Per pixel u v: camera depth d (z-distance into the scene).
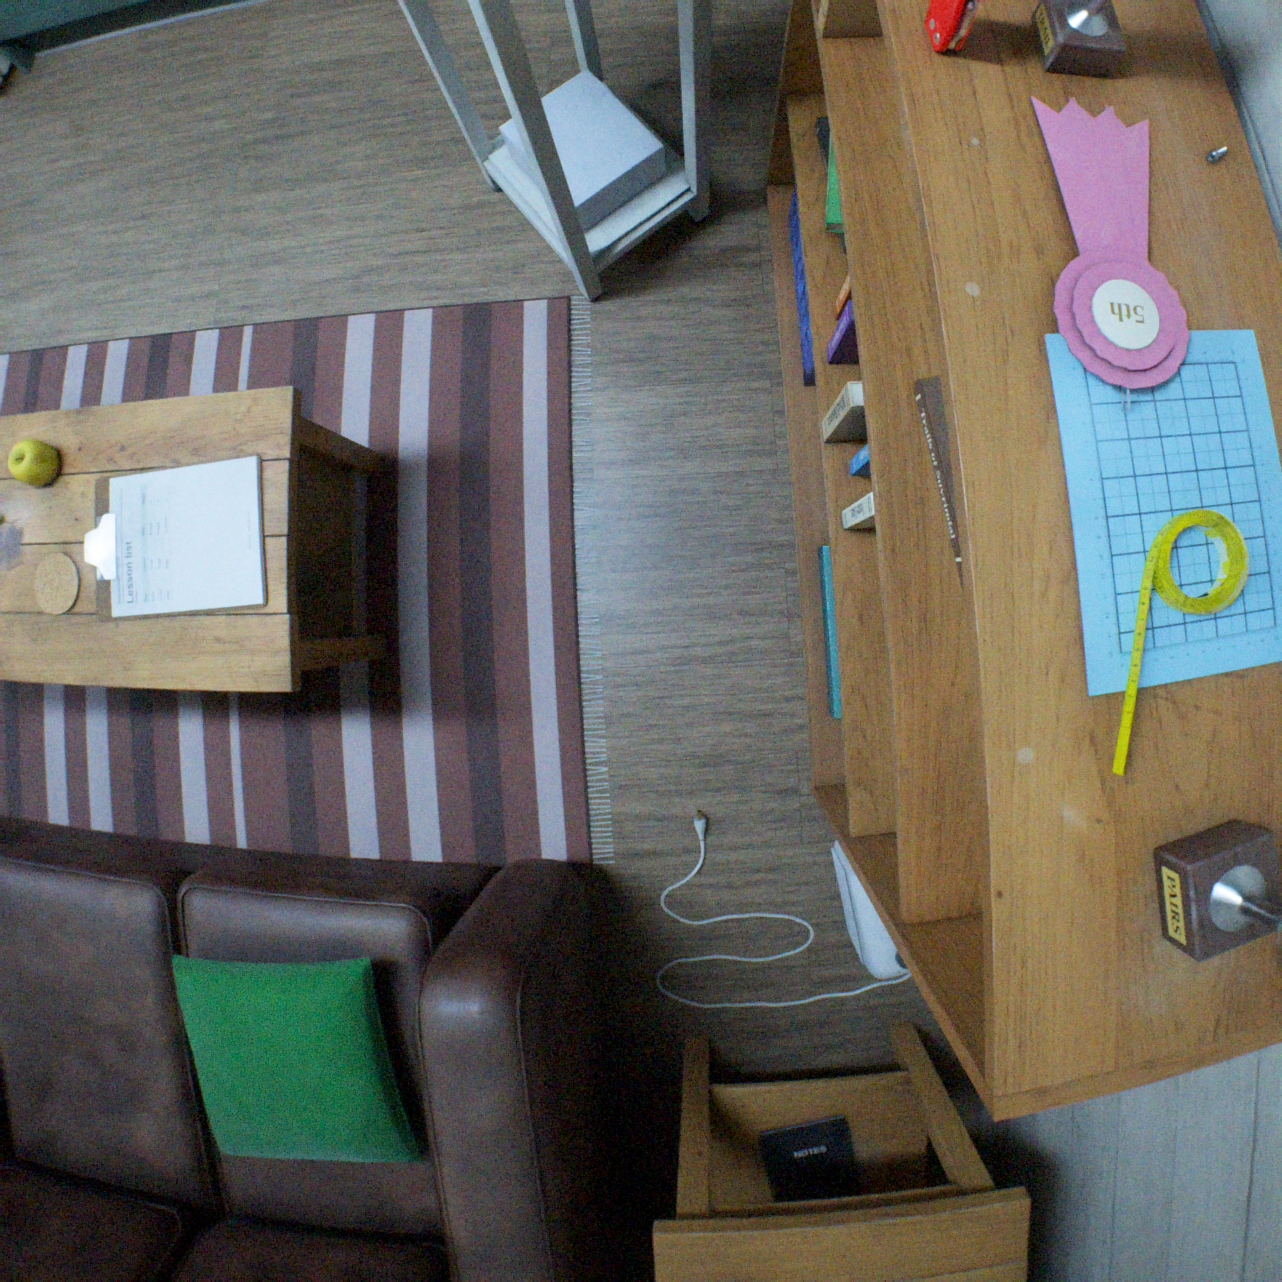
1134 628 0.457
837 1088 1.082
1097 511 0.473
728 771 1.367
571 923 1.019
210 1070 0.772
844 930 1.300
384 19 1.721
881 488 0.781
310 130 1.646
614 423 1.506
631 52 1.700
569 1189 0.728
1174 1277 0.554
